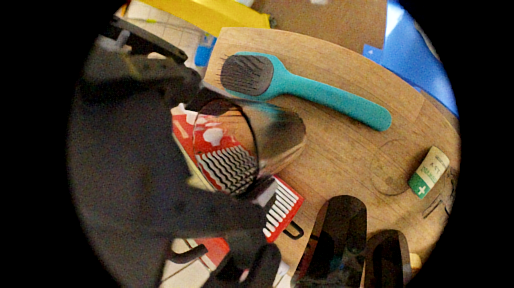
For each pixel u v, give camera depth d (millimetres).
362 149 116
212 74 218
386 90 90
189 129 172
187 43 1030
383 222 107
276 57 137
